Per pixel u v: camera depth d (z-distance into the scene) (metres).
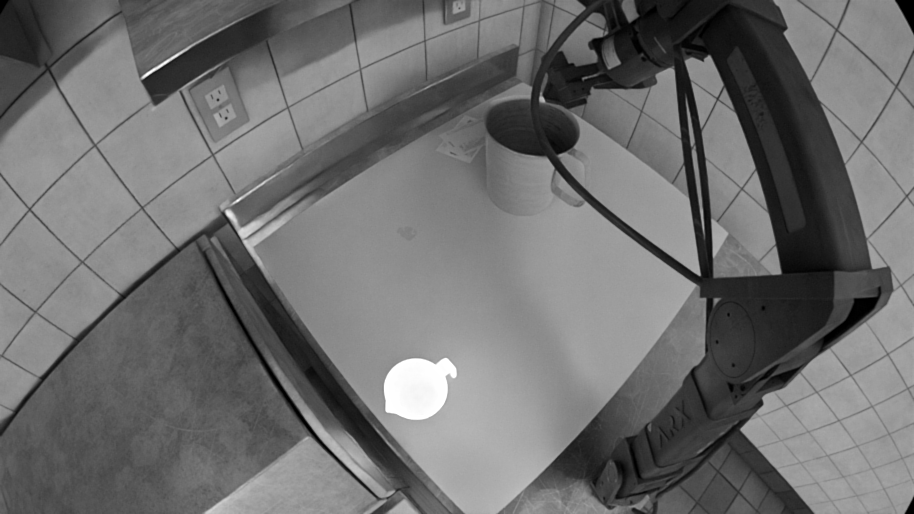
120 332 0.383
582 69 0.350
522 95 0.623
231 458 0.324
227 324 0.395
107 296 0.561
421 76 0.809
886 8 0.226
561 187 0.729
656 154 0.918
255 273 0.854
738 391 0.213
